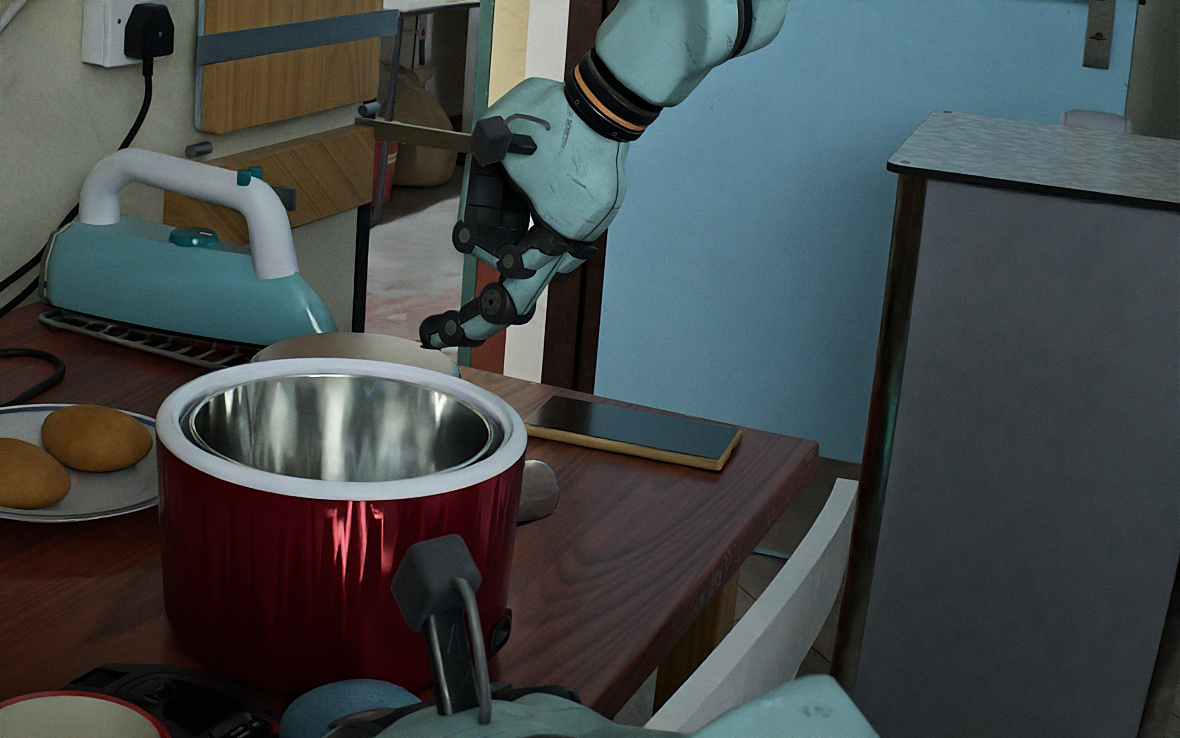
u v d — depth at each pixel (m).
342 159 1.859
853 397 2.588
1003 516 1.691
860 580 1.757
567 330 2.826
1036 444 1.667
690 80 0.962
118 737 0.595
